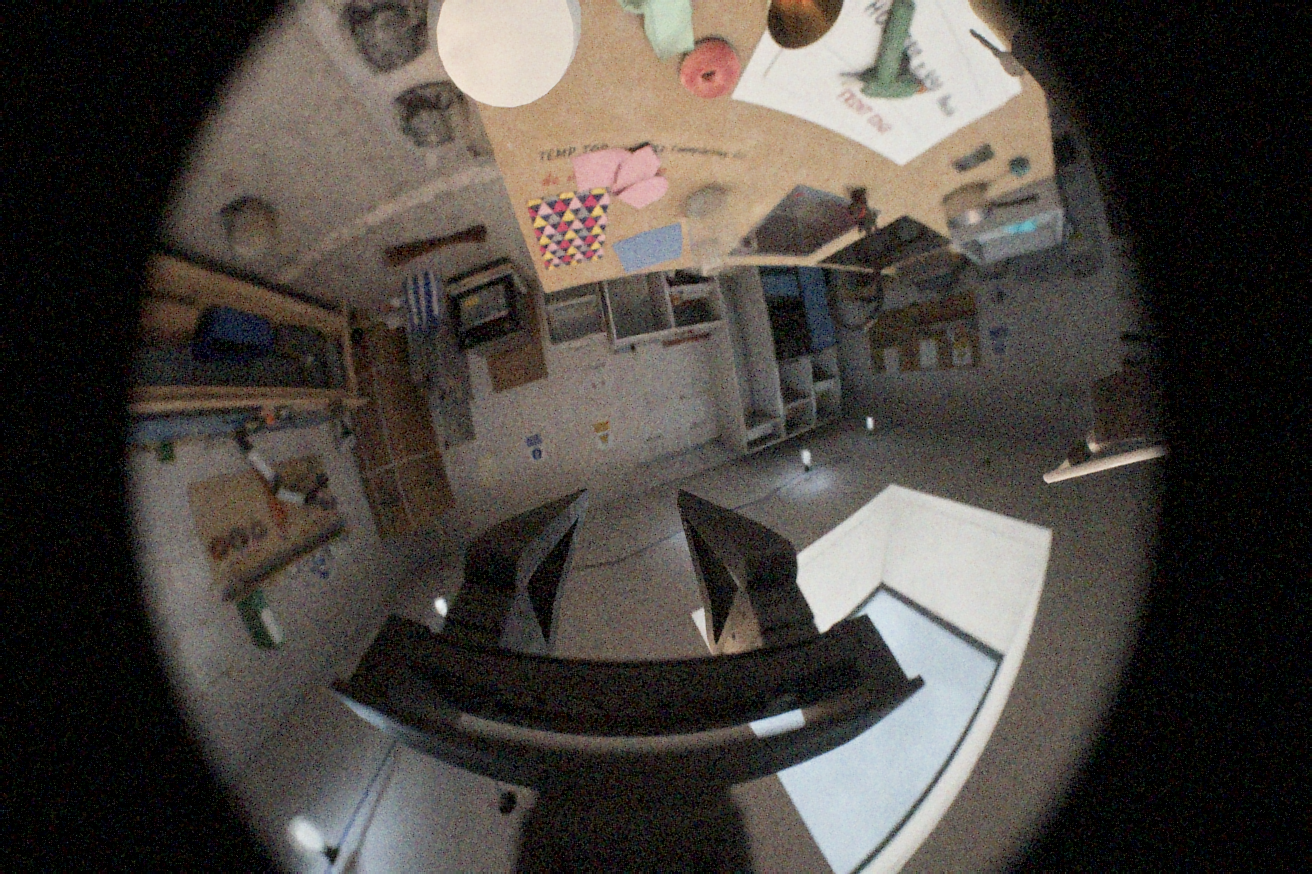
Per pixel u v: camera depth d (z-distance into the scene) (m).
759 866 0.270
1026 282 0.866
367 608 1.401
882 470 1.747
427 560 2.352
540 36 0.064
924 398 2.219
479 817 0.411
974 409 1.639
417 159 0.440
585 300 2.347
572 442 2.737
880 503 1.504
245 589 0.467
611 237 0.656
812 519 1.554
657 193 0.512
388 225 0.932
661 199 0.540
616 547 1.963
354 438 1.564
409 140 0.355
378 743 0.547
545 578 0.098
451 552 2.466
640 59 0.212
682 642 1.024
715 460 3.173
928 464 1.519
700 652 0.951
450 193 0.986
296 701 0.544
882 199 0.539
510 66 0.073
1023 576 0.587
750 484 2.377
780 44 0.133
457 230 1.267
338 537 1.200
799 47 0.131
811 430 3.368
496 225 1.391
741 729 0.617
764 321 2.582
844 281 2.532
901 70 0.149
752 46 0.194
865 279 2.601
